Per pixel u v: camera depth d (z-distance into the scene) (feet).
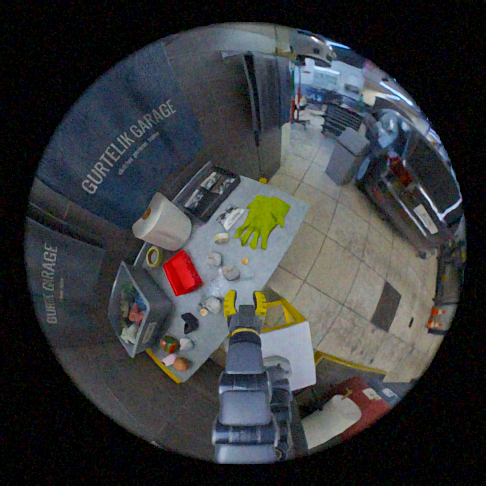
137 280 1.280
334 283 3.668
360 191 4.424
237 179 1.776
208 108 1.251
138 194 0.955
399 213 2.155
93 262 0.685
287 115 2.319
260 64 0.591
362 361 2.183
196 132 1.043
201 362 1.192
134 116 0.432
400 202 1.925
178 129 0.845
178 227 1.483
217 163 2.345
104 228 1.019
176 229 1.454
